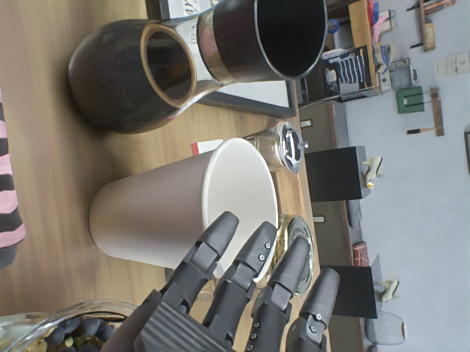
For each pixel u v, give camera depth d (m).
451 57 2.792
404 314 3.163
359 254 2.917
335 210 2.923
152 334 0.071
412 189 3.029
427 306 3.060
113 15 0.283
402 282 3.144
